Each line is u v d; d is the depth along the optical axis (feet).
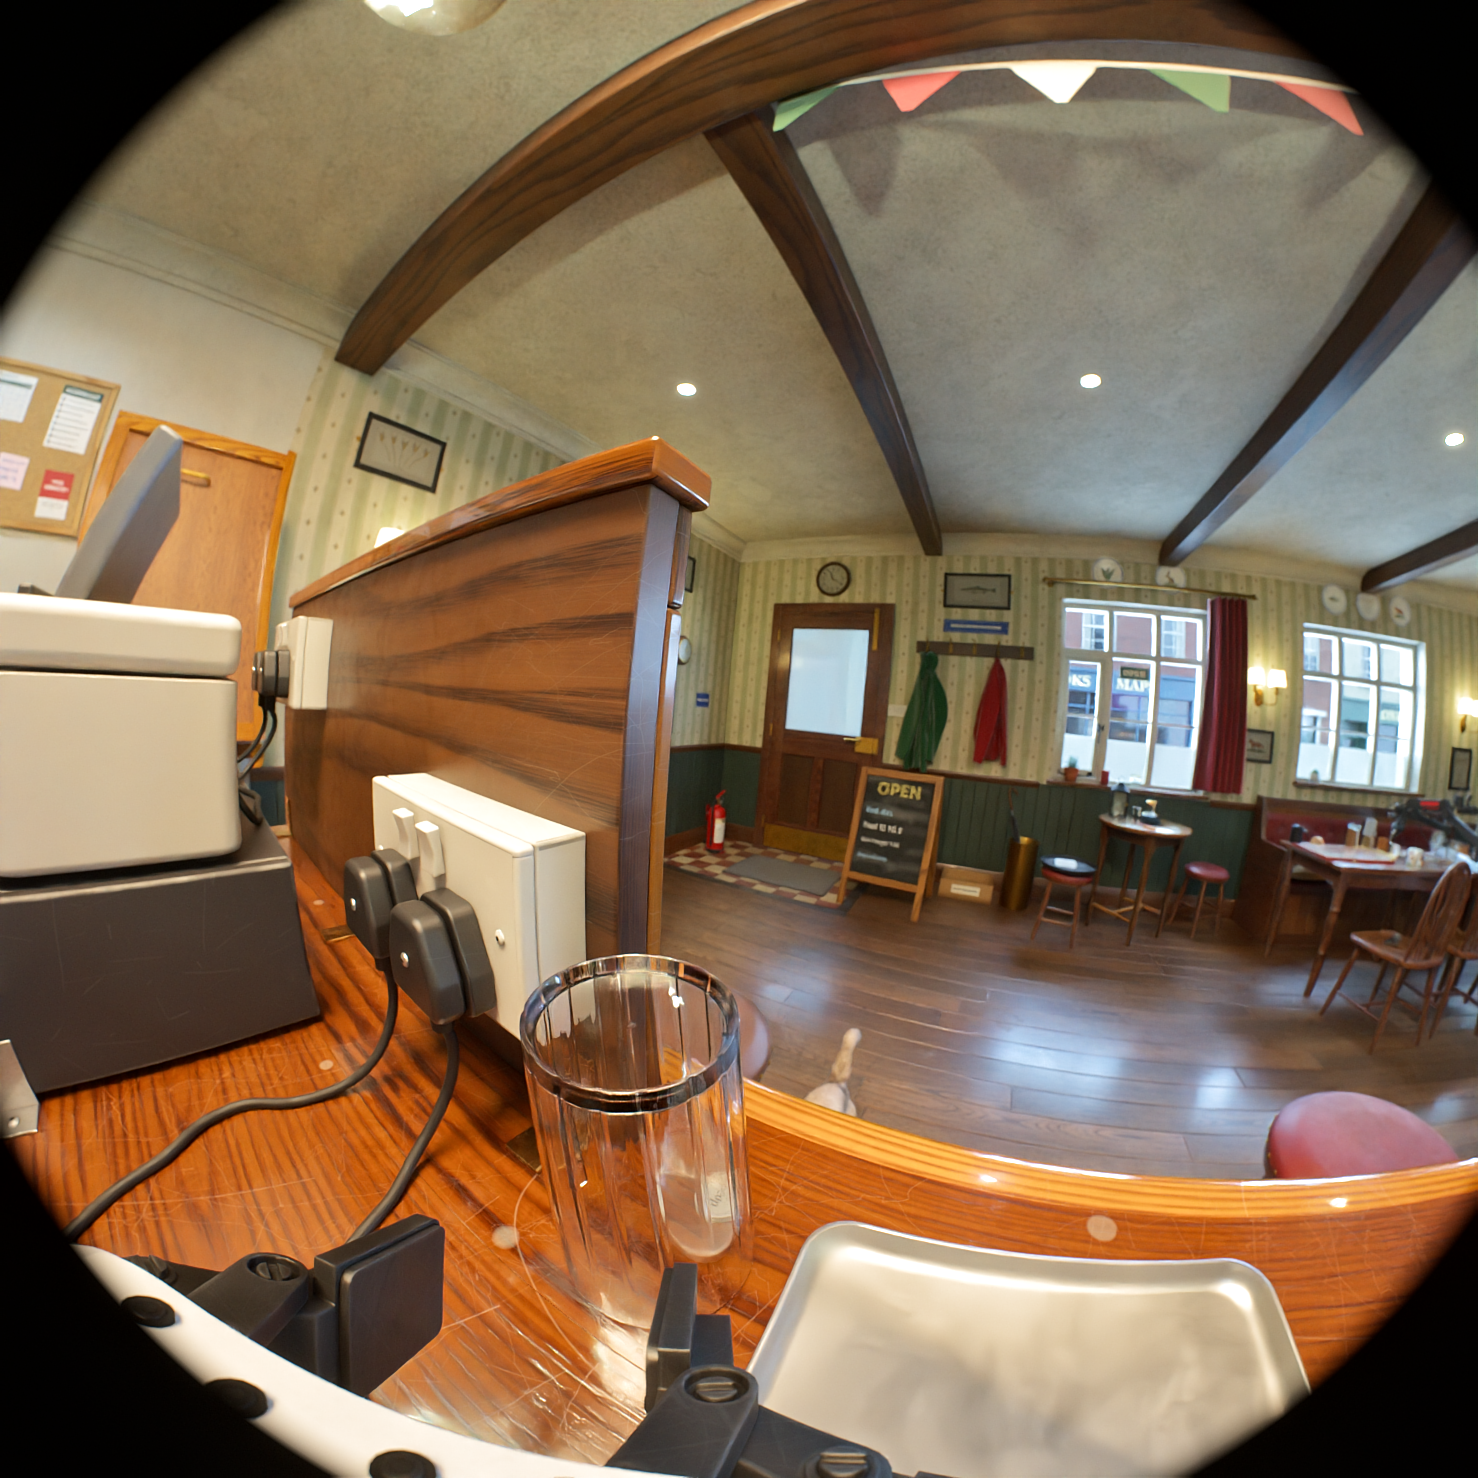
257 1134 0.346
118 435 1.585
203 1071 0.386
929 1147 0.603
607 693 0.566
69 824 0.278
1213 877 7.236
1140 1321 0.216
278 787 4.229
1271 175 1.134
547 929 0.526
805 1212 0.483
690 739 12.621
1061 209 2.423
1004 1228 0.422
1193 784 8.437
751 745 13.853
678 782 12.293
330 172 1.734
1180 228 2.081
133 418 1.671
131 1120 0.220
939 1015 5.741
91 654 0.310
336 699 1.090
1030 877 9.454
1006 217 2.702
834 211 3.032
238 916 0.520
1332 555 6.190
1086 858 9.803
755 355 5.412
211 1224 0.182
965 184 2.470
